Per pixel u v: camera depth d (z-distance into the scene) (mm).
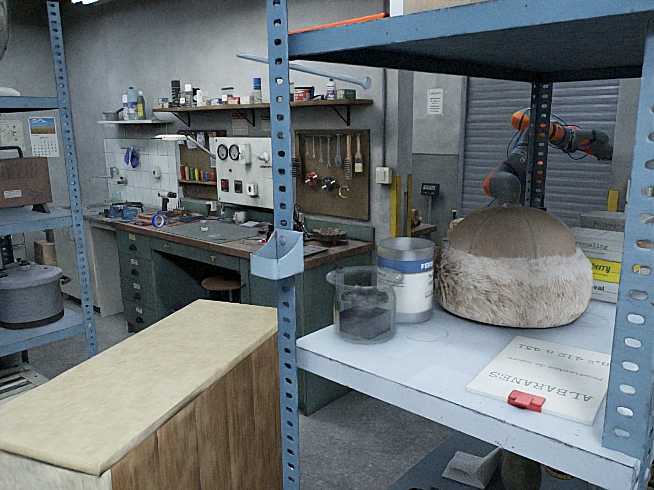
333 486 2481
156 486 1325
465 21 584
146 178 4885
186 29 4144
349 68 3186
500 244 902
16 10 5172
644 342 537
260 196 3693
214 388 1548
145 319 4092
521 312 882
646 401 546
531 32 771
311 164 3499
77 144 5697
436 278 998
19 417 1332
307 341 875
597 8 499
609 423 574
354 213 3331
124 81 4865
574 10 512
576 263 895
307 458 2691
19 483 1274
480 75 1213
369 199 3251
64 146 1873
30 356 3937
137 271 4042
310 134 3460
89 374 1561
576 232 1087
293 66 762
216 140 3899
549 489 1148
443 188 6736
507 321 895
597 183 5495
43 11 5345
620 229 1114
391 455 2703
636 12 481
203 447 1514
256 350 1778
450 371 763
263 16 3579
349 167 3240
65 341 4200
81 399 1416
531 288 878
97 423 1296
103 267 4662
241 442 1722
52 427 1284
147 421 1302
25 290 1929
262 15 3583
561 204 5767
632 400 554
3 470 1285
